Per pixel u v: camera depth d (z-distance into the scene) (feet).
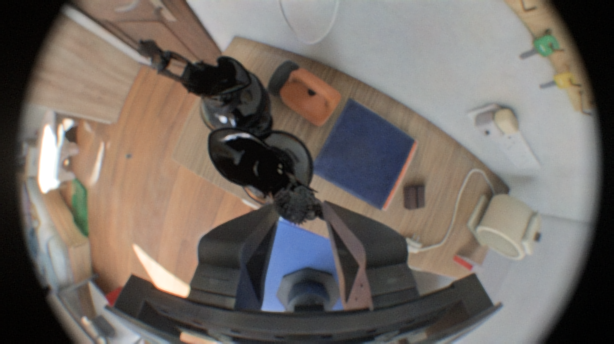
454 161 1.405
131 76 3.700
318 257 1.860
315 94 1.141
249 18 1.069
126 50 2.745
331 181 1.352
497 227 0.965
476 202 1.413
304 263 1.856
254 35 1.295
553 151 0.522
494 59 0.486
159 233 3.915
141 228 3.899
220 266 0.213
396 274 0.206
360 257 0.231
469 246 1.412
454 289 0.169
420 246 1.281
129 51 2.785
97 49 2.014
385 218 1.390
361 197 1.357
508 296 1.188
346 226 0.292
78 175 3.799
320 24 0.935
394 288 0.187
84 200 3.810
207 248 0.214
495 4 0.262
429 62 0.813
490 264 1.843
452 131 1.331
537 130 0.559
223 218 3.961
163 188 3.925
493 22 0.335
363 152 1.358
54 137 2.451
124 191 3.886
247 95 0.768
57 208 3.060
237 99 0.745
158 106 3.921
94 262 3.799
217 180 1.363
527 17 0.182
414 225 1.395
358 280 0.234
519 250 0.766
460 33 0.509
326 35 1.022
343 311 0.178
